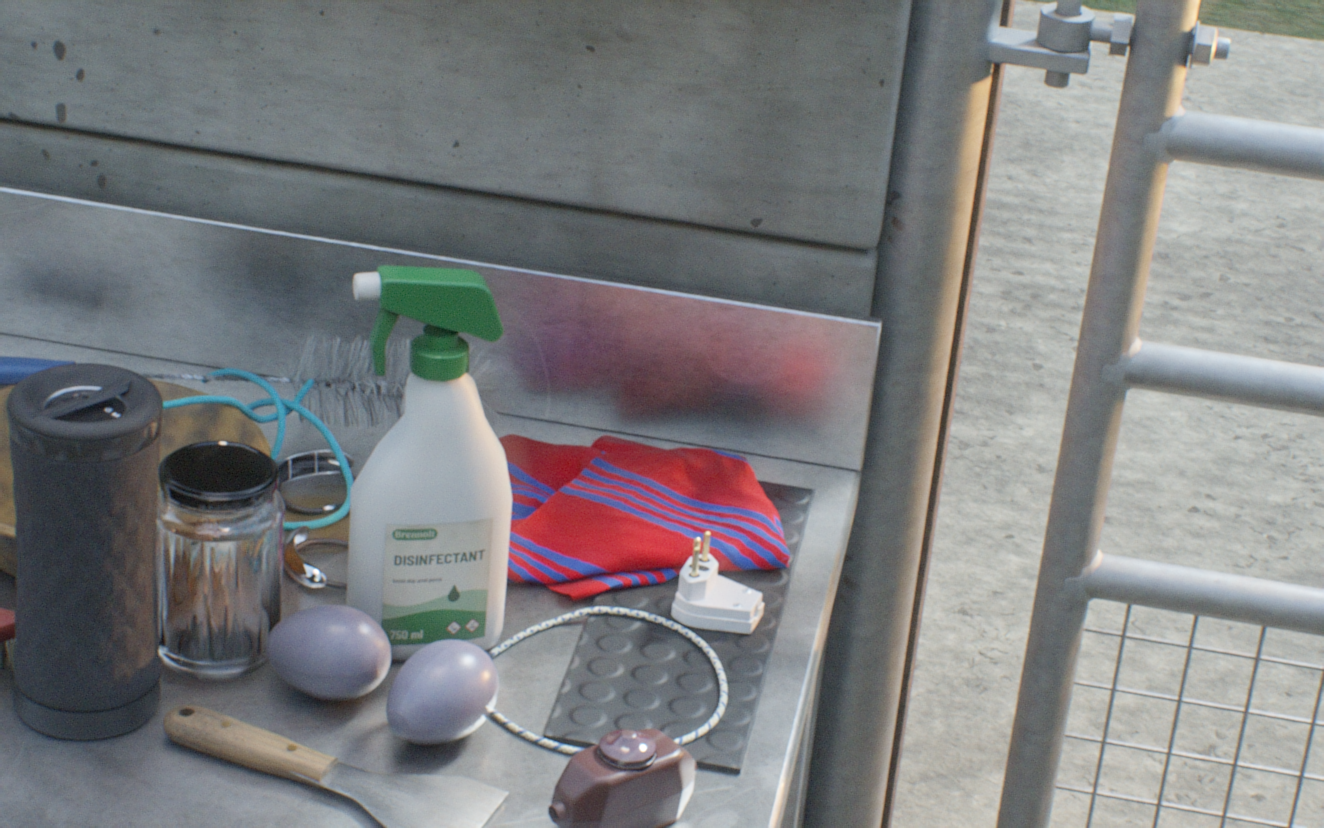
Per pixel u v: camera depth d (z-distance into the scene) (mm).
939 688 3422
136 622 1722
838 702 2258
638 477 2029
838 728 2269
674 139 2044
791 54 2000
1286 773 2260
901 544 2194
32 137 2136
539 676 1844
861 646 2231
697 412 2121
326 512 1997
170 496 1749
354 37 2051
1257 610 2180
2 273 2170
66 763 1719
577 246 2098
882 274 2093
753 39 2000
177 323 2163
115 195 2145
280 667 1784
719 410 2117
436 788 1719
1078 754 3326
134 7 2071
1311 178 2028
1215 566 3733
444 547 1806
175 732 1734
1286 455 4021
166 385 2016
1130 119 2024
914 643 2325
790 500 2064
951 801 3222
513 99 2052
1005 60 2020
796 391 2099
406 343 2137
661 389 2117
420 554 1804
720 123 2032
